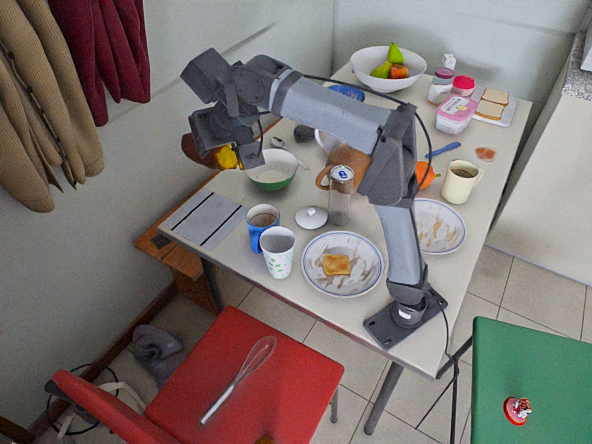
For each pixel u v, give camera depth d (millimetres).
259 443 855
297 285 884
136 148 1248
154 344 1442
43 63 790
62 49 832
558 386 983
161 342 1432
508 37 1686
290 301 861
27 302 1107
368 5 1926
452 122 1246
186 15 1216
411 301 741
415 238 666
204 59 605
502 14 1644
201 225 1013
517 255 1860
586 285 1749
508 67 1763
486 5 1655
